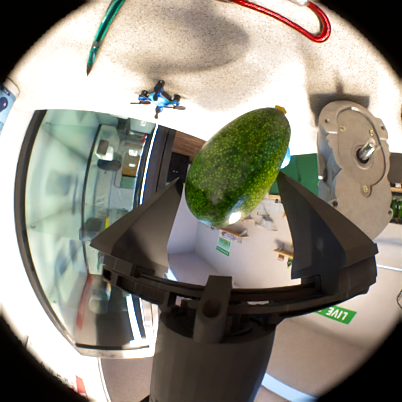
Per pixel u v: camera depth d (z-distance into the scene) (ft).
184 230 12.007
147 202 0.264
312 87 0.213
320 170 0.347
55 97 0.216
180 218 11.700
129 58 0.199
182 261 10.340
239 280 7.390
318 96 0.234
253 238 7.177
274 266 5.654
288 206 0.249
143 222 0.232
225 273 8.581
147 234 0.244
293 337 2.548
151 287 0.192
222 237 9.458
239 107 0.460
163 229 0.295
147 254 0.244
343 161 0.208
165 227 0.302
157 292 0.199
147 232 0.244
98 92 0.325
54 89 0.165
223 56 0.215
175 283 0.193
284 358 1.590
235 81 0.315
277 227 5.989
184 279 7.712
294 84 0.240
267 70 0.229
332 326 1.793
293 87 0.255
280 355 1.812
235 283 7.605
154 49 0.184
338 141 0.212
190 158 10.926
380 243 1.462
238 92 0.369
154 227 0.264
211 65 0.258
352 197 0.188
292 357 1.485
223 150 0.247
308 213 0.171
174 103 0.422
